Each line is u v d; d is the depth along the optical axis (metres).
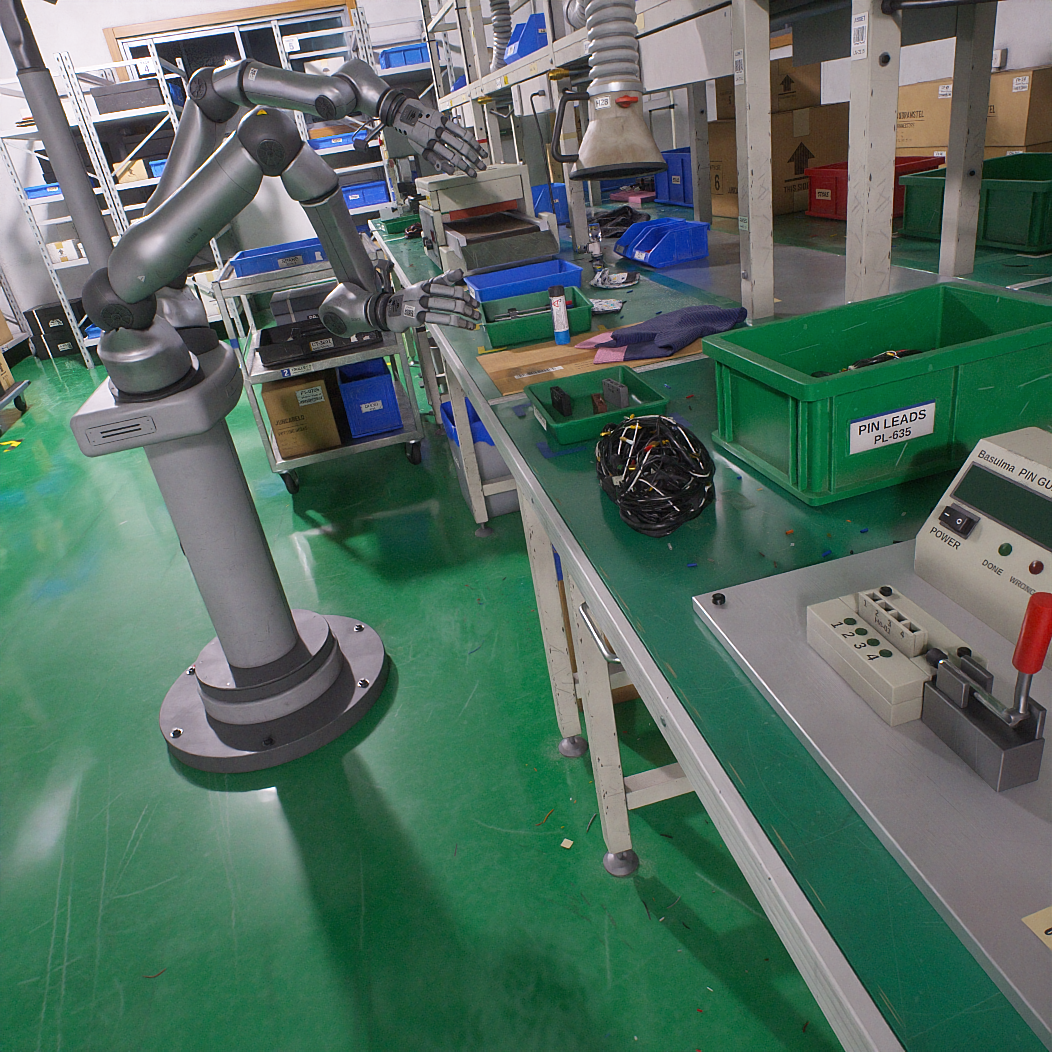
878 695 0.458
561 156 1.362
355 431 3.082
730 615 0.573
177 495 1.632
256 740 1.737
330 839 1.519
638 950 1.225
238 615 1.761
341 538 2.696
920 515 0.680
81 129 5.399
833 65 5.912
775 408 0.744
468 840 1.466
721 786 0.450
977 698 0.413
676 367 1.153
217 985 1.282
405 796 1.588
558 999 1.176
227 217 1.263
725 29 1.187
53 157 1.396
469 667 1.937
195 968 1.316
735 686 0.523
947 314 0.876
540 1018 1.156
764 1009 1.119
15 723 2.023
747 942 1.209
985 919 0.346
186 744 1.762
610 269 1.925
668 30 1.370
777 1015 1.109
